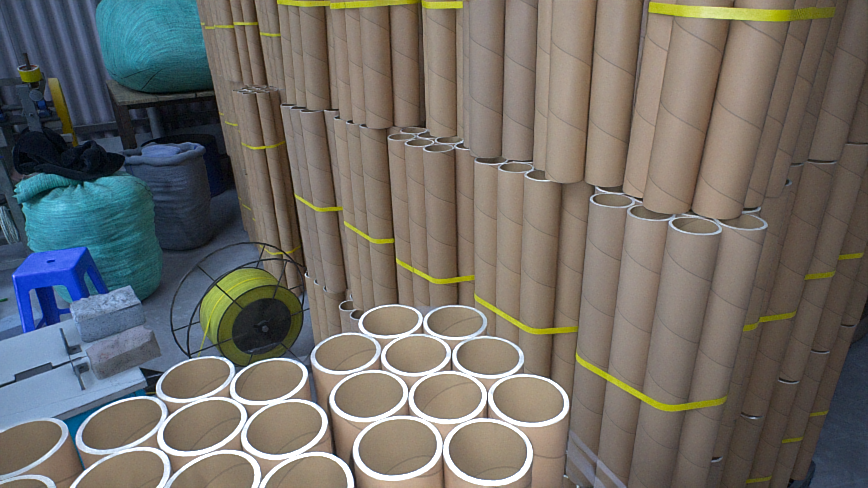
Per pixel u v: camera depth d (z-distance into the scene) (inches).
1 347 74.73
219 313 80.38
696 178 29.22
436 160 42.65
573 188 36.07
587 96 32.84
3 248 148.23
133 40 135.16
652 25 28.47
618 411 34.71
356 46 48.72
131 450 15.59
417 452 16.84
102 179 111.21
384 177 52.68
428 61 44.49
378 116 49.44
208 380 19.86
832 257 44.88
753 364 44.67
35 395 65.42
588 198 36.26
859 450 77.17
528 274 38.47
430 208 44.64
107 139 185.96
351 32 48.37
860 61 34.88
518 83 37.12
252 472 15.23
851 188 42.46
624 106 31.87
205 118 200.85
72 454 16.34
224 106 131.41
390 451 16.88
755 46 25.04
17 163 110.13
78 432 16.31
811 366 54.49
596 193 33.90
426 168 43.41
